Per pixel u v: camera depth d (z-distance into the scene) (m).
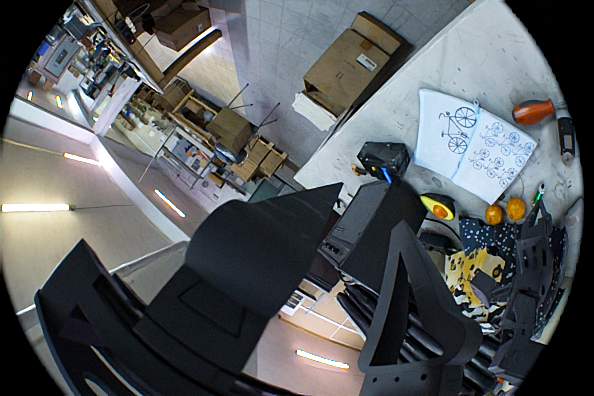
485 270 0.183
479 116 0.117
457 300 0.250
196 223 4.613
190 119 3.579
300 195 0.060
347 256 0.381
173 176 6.251
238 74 1.817
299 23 0.786
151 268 1.836
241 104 2.658
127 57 0.617
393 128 0.289
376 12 0.465
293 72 1.327
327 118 1.083
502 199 0.169
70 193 1.216
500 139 0.107
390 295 0.068
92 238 1.240
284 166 4.708
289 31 0.893
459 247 0.421
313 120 1.212
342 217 0.572
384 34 0.520
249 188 6.612
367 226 0.387
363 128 0.354
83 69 2.105
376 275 0.385
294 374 1.640
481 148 0.149
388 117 0.275
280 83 1.588
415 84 0.176
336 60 0.672
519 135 0.073
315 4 0.589
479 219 0.262
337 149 0.518
